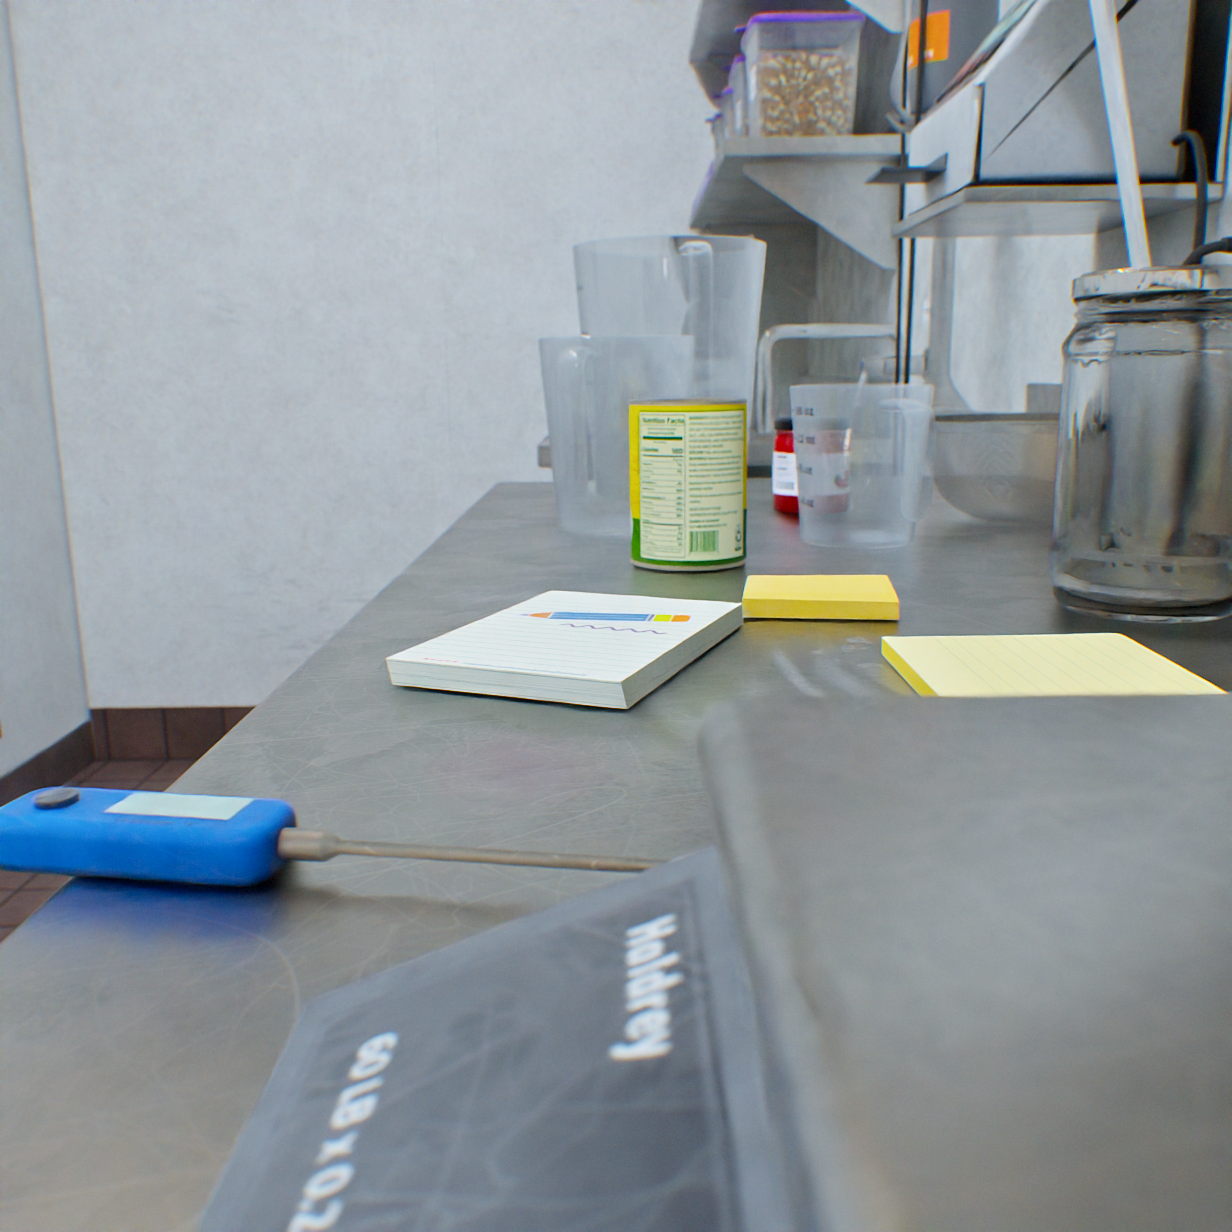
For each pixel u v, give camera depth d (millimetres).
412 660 453
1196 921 108
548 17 2729
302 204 2821
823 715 172
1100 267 1123
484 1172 126
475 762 370
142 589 3028
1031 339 1314
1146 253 693
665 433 690
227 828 280
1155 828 129
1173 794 139
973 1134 78
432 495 2971
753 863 125
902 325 1917
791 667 480
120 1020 225
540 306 2869
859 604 562
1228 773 146
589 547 809
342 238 2838
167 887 283
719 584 665
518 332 2883
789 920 111
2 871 2435
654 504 703
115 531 2996
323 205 2822
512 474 2958
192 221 2831
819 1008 95
